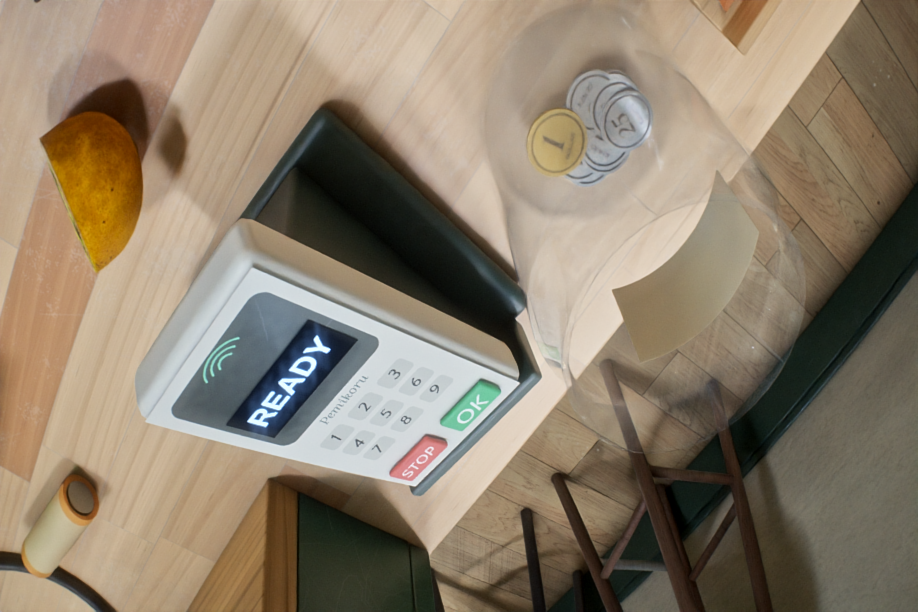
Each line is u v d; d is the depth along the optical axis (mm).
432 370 305
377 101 310
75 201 257
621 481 1852
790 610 1448
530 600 2065
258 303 240
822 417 1561
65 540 387
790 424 1629
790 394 1648
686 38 309
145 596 457
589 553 1615
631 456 1491
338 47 296
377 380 294
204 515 422
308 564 388
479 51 304
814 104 1370
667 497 1843
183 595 459
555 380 399
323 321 259
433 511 440
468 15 295
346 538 419
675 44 310
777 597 1491
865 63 1329
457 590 1996
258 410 276
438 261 339
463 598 2019
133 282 338
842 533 1406
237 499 418
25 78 279
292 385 274
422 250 335
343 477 417
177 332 245
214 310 236
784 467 1608
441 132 321
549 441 1745
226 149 311
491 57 306
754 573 1371
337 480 418
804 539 1487
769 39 312
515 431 415
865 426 1448
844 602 1337
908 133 1425
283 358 262
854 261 1589
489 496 1816
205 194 321
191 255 335
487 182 335
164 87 293
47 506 391
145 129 301
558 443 1752
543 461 1777
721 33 309
